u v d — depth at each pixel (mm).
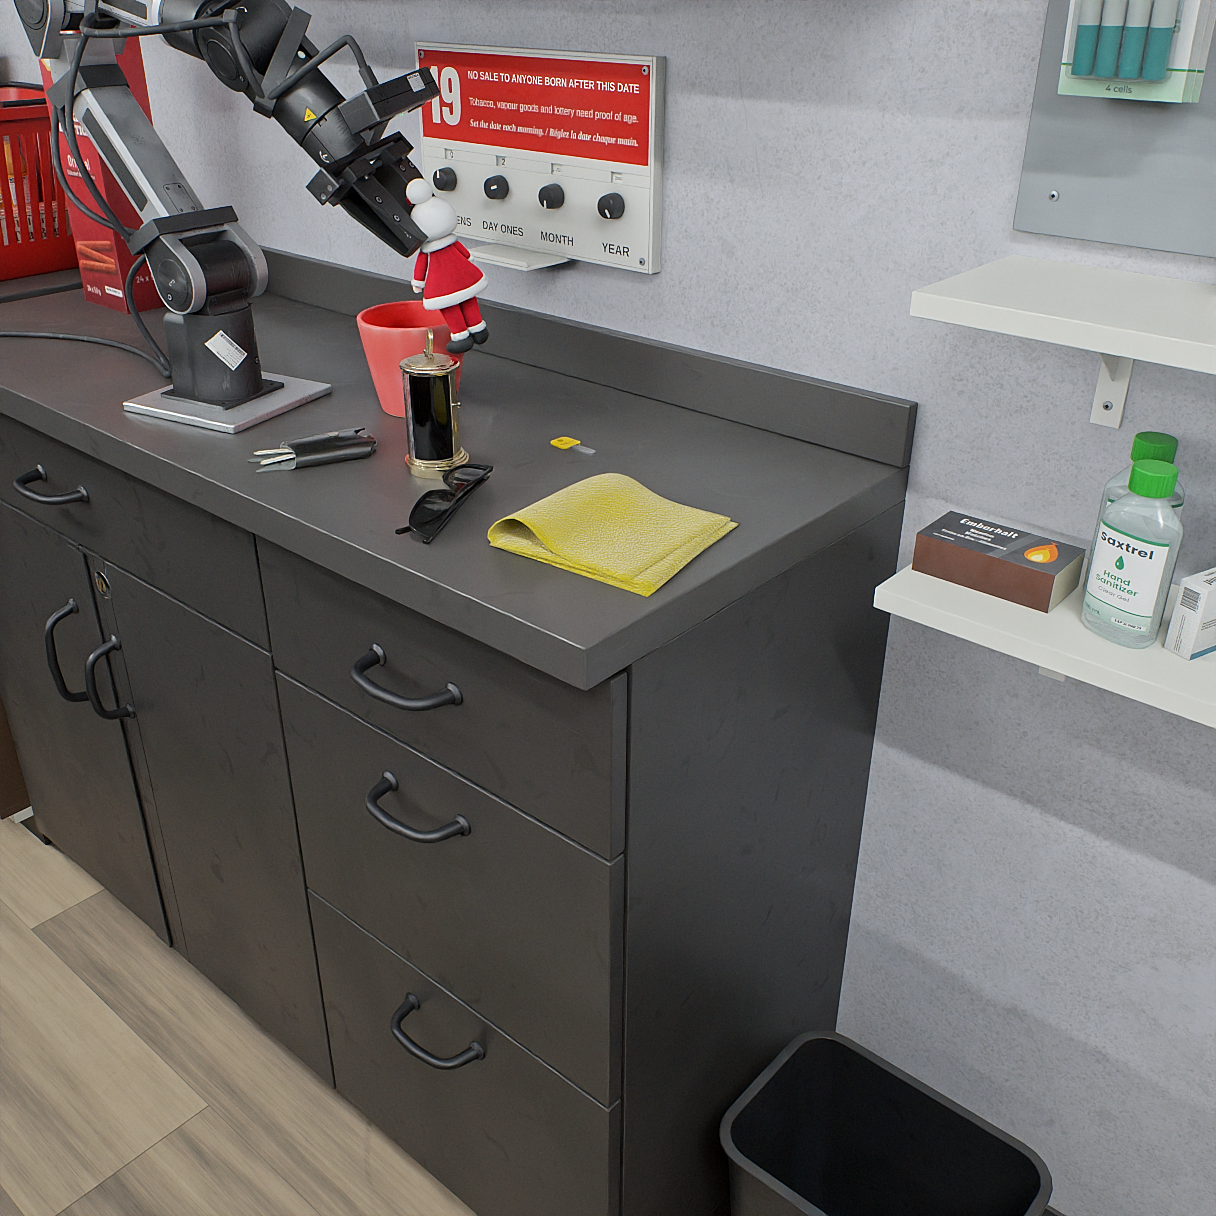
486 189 1290
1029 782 1142
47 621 1438
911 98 983
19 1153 1483
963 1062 1329
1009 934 1223
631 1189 1139
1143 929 1117
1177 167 861
